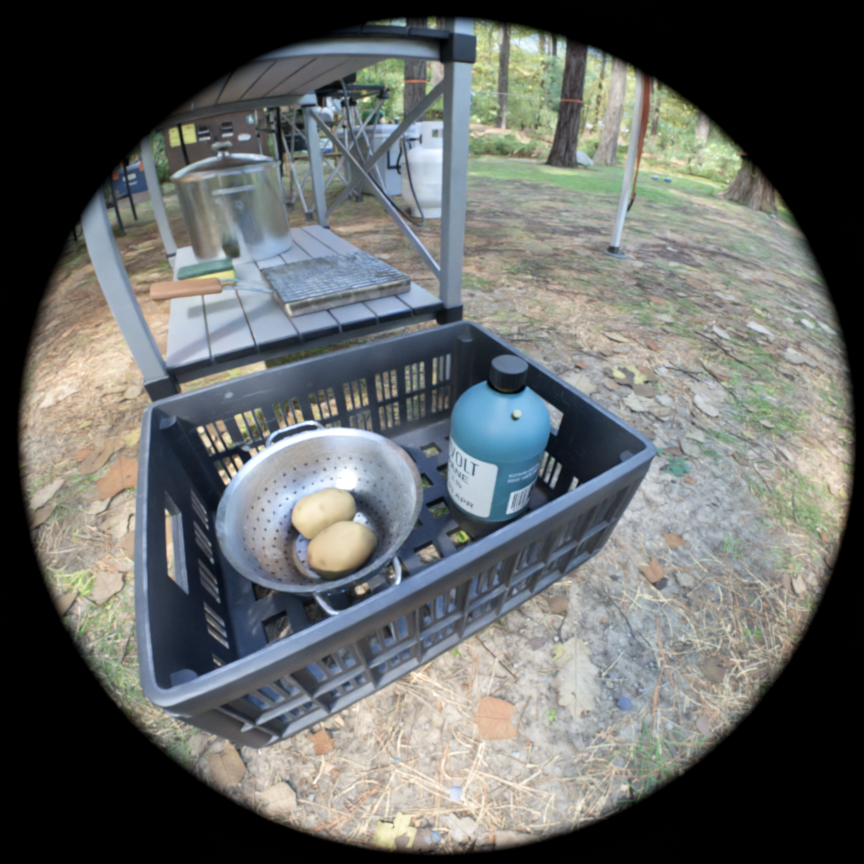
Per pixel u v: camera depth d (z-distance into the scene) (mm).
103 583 361
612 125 8511
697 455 534
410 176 1702
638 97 1058
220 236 648
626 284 1135
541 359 744
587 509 282
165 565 240
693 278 1242
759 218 3521
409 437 544
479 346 480
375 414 495
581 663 322
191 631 237
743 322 960
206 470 411
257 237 678
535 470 357
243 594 358
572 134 6267
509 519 392
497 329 849
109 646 310
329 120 2184
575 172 5537
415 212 1911
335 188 3008
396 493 395
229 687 169
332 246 782
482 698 300
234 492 340
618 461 322
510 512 383
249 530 348
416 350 467
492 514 380
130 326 340
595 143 13088
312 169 873
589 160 8050
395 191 2543
